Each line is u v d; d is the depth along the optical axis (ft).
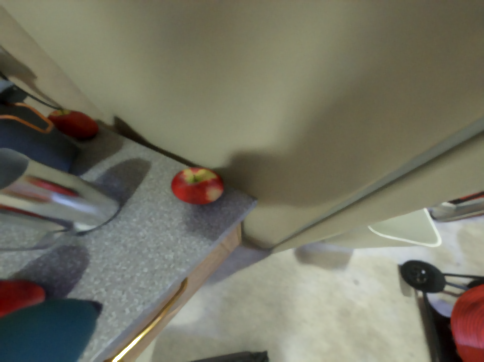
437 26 0.252
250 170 0.924
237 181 1.147
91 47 0.747
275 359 2.255
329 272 3.060
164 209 0.770
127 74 0.775
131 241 0.658
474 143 0.351
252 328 2.471
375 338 2.443
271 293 2.793
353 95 0.381
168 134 1.096
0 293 0.411
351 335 2.457
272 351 2.308
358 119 0.418
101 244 0.645
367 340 2.425
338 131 0.471
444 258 3.325
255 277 2.955
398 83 0.326
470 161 0.370
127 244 0.649
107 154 1.045
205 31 0.434
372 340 2.427
